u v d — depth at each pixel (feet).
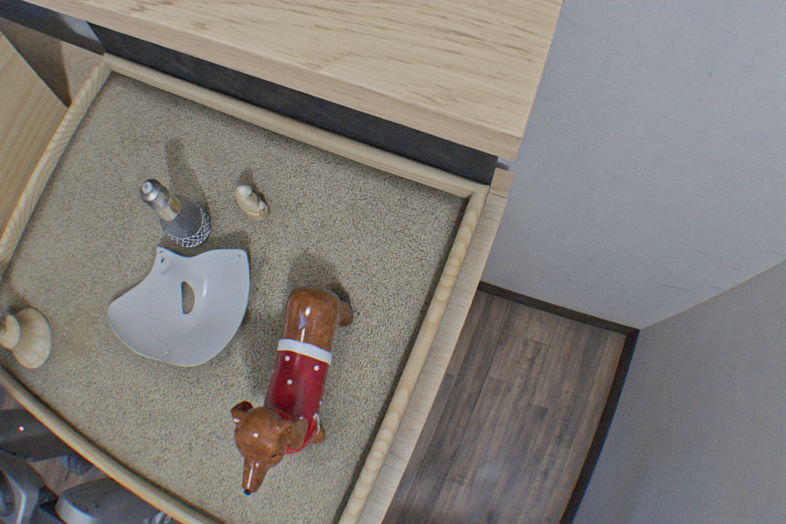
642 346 3.902
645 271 2.978
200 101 2.256
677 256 2.642
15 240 1.945
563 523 3.531
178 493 1.522
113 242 1.983
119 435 1.603
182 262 1.897
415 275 1.942
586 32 1.552
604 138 1.988
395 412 1.633
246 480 1.177
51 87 2.584
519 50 0.658
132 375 1.726
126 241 1.985
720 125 1.641
